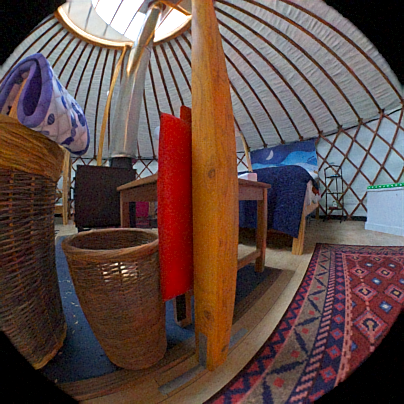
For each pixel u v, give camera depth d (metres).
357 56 0.603
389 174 0.981
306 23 0.668
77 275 0.171
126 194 0.660
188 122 0.261
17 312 0.099
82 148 0.266
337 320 0.239
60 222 2.088
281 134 2.635
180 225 0.236
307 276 0.543
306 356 0.173
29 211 0.176
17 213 0.141
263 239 0.664
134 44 0.877
